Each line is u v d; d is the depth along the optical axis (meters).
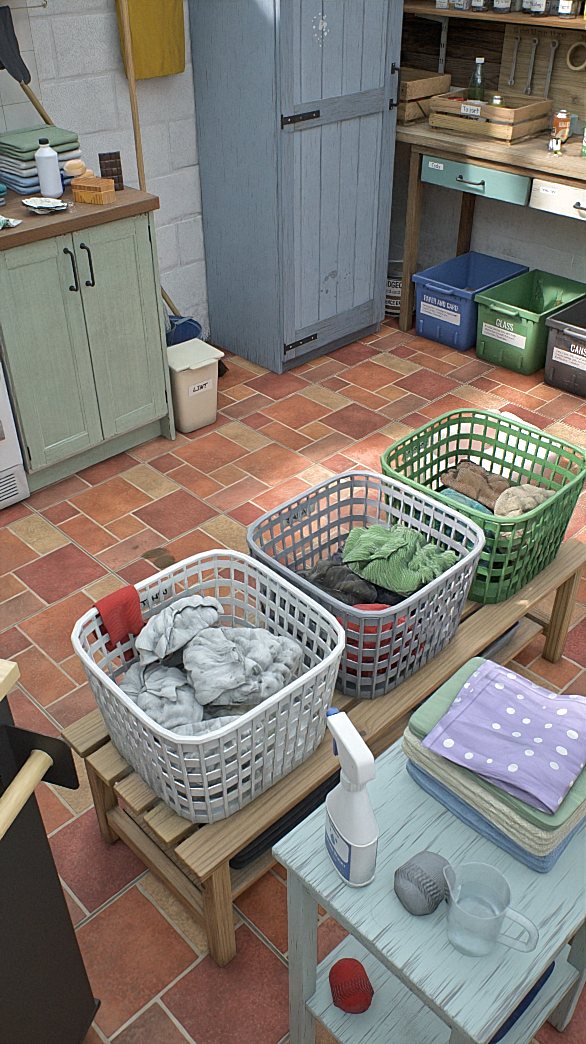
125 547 2.790
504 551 1.987
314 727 1.714
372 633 1.739
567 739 1.174
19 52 2.645
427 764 1.241
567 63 3.468
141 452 3.262
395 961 1.085
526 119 3.517
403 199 4.405
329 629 1.598
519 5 3.486
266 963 1.704
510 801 1.139
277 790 1.602
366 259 3.825
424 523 1.988
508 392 3.626
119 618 1.651
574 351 3.509
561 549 2.178
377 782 1.302
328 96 3.276
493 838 1.212
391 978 1.467
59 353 2.821
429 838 1.224
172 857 1.779
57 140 2.814
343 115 3.360
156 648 1.600
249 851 1.746
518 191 3.390
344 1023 1.409
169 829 1.537
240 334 3.859
